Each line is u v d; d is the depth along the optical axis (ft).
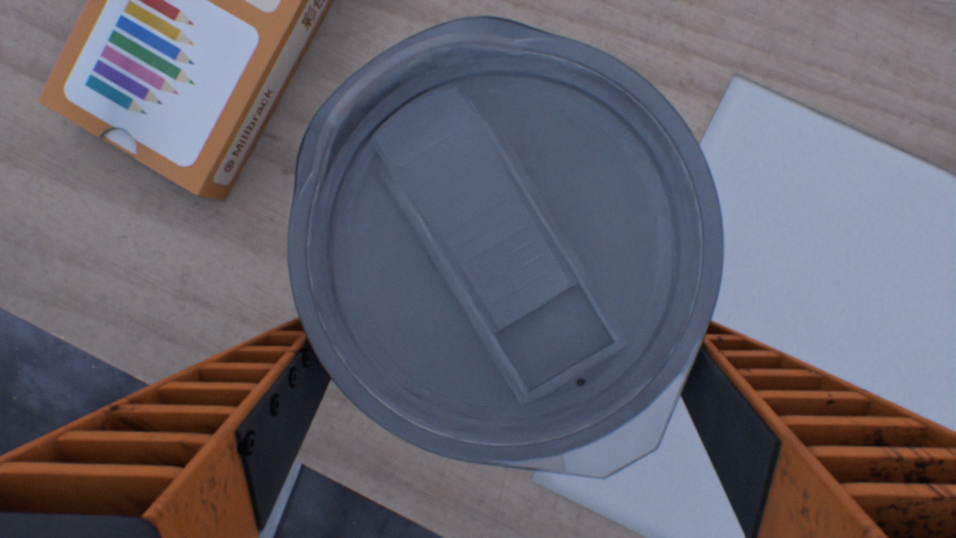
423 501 0.993
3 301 1.028
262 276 0.994
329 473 1.002
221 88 0.891
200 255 1.000
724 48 0.926
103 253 1.012
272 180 0.986
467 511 0.989
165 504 0.224
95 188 1.007
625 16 0.934
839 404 0.298
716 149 0.933
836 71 0.917
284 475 0.338
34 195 1.015
